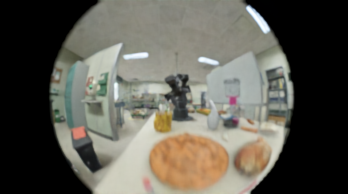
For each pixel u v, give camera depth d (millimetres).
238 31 694
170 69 4208
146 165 105
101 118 932
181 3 476
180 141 209
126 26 923
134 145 176
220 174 54
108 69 960
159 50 2301
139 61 3006
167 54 2601
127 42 1564
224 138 190
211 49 1948
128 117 2874
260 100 336
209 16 675
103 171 241
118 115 1819
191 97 7286
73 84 464
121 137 1168
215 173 61
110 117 956
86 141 253
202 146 173
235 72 690
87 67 805
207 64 3161
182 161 121
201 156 130
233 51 1615
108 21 491
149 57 2757
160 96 6979
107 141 856
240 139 151
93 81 909
